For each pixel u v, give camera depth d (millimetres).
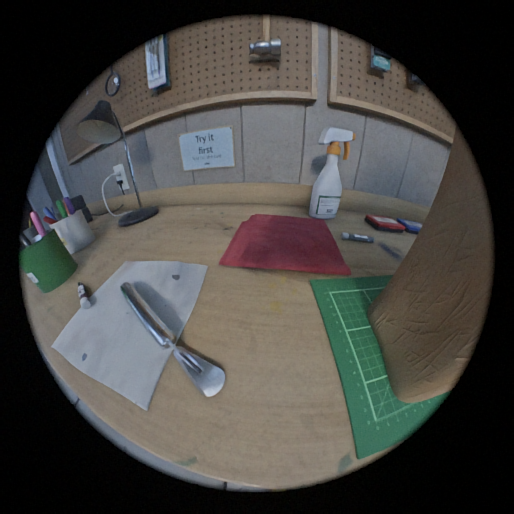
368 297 149
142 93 267
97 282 170
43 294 129
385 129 282
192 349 112
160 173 461
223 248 247
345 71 202
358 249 240
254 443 56
